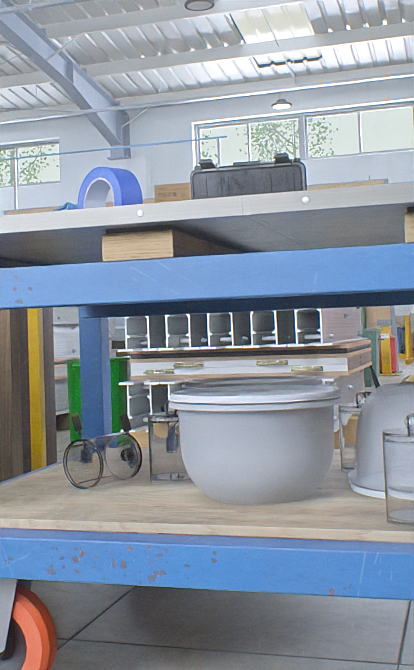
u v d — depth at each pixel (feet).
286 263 3.462
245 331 12.176
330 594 3.342
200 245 3.998
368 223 3.844
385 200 3.265
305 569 3.375
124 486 4.676
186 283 3.580
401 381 25.154
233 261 3.526
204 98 44.583
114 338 32.360
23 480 4.993
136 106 45.669
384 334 29.628
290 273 3.455
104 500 4.297
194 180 13.144
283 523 3.646
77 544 3.660
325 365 11.827
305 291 3.433
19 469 6.252
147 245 3.639
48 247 4.383
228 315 12.553
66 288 3.738
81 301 3.714
